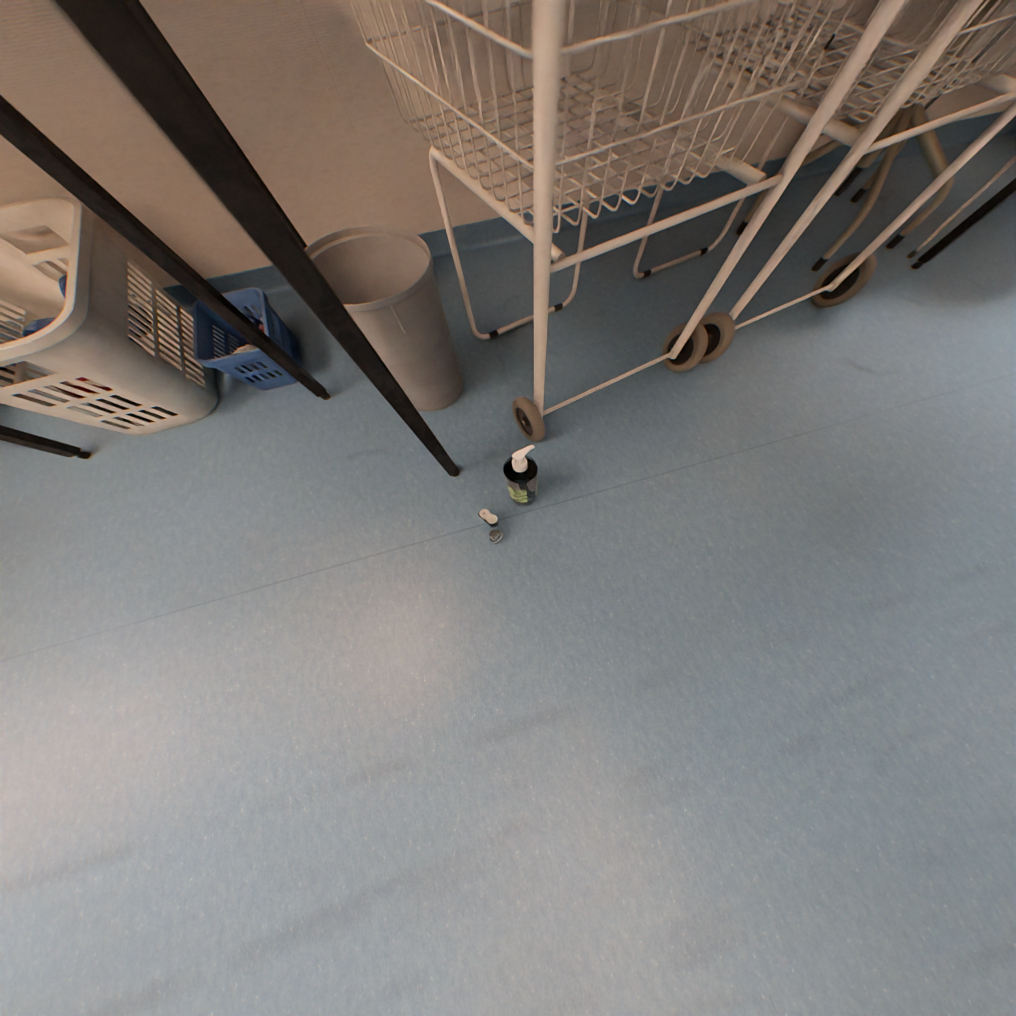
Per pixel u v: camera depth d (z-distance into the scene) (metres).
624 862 0.422
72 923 0.415
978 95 0.869
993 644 0.500
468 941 0.400
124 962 0.401
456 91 0.595
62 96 0.487
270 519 0.608
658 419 0.663
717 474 0.615
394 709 0.491
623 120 0.705
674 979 0.383
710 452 0.633
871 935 0.392
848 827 0.428
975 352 0.702
